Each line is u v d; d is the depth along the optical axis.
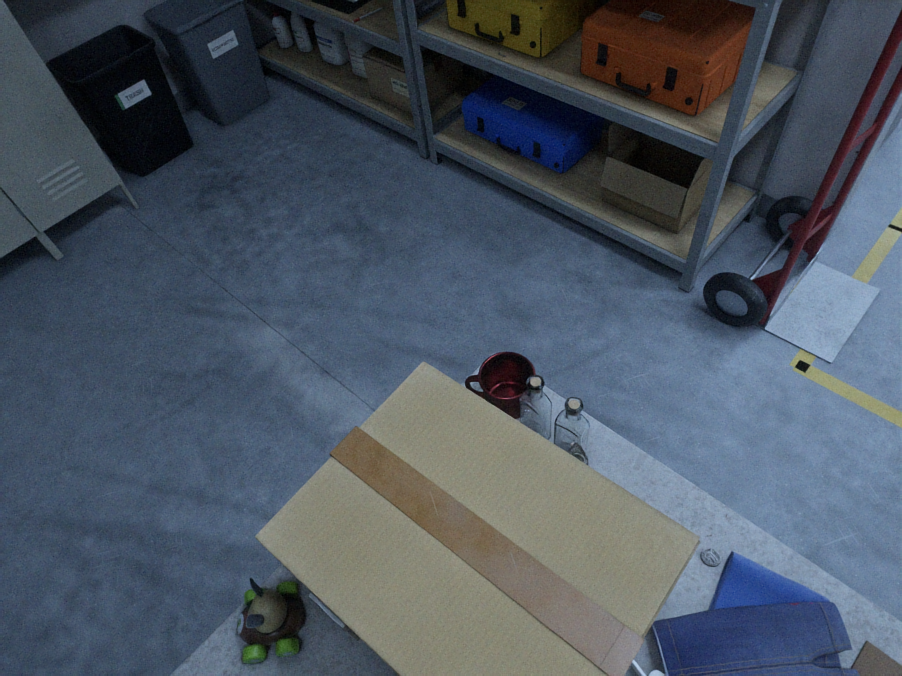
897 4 1.628
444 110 2.721
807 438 1.798
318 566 0.695
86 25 2.640
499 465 0.744
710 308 2.052
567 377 2.000
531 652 0.623
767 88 1.834
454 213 2.505
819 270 2.143
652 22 1.792
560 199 2.319
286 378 2.110
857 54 1.765
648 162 2.310
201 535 1.812
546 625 0.634
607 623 0.630
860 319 2.010
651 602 0.638
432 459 0.758
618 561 0.665
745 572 0.834
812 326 2.013
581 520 0.695
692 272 2.073
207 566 1.756
